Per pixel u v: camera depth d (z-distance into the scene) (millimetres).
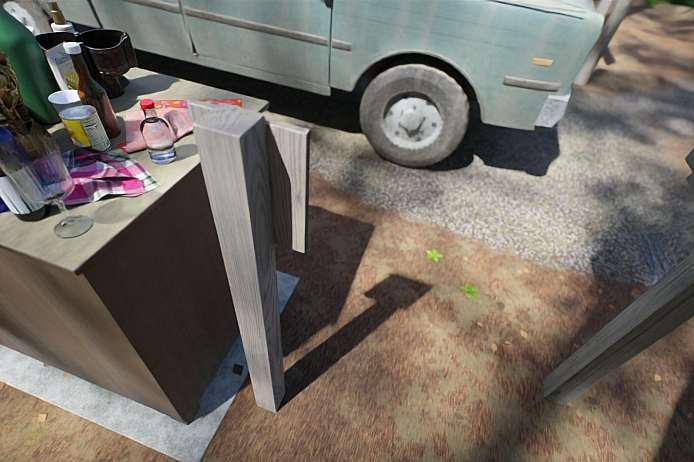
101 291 790
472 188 2725
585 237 2446
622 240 2458
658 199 2835
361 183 2647
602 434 1560
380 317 1865
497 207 2590
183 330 1166
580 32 1962
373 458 1417
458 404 1592
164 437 1404
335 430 1475
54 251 711
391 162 2874
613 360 1339
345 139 3055
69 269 687
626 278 2214
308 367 1647
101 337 984
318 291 1944
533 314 1965
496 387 1661
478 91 2270
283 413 1502
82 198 817
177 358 1182
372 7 2157
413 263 2145
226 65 2776
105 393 1496
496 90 2239
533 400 1635
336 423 1493
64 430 1395
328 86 2617
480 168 2926
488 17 2007
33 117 986
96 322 911
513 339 1845
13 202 717
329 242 2204
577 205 2690
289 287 1943
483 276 2123
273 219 833
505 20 1992
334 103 3499
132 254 846
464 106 2387
